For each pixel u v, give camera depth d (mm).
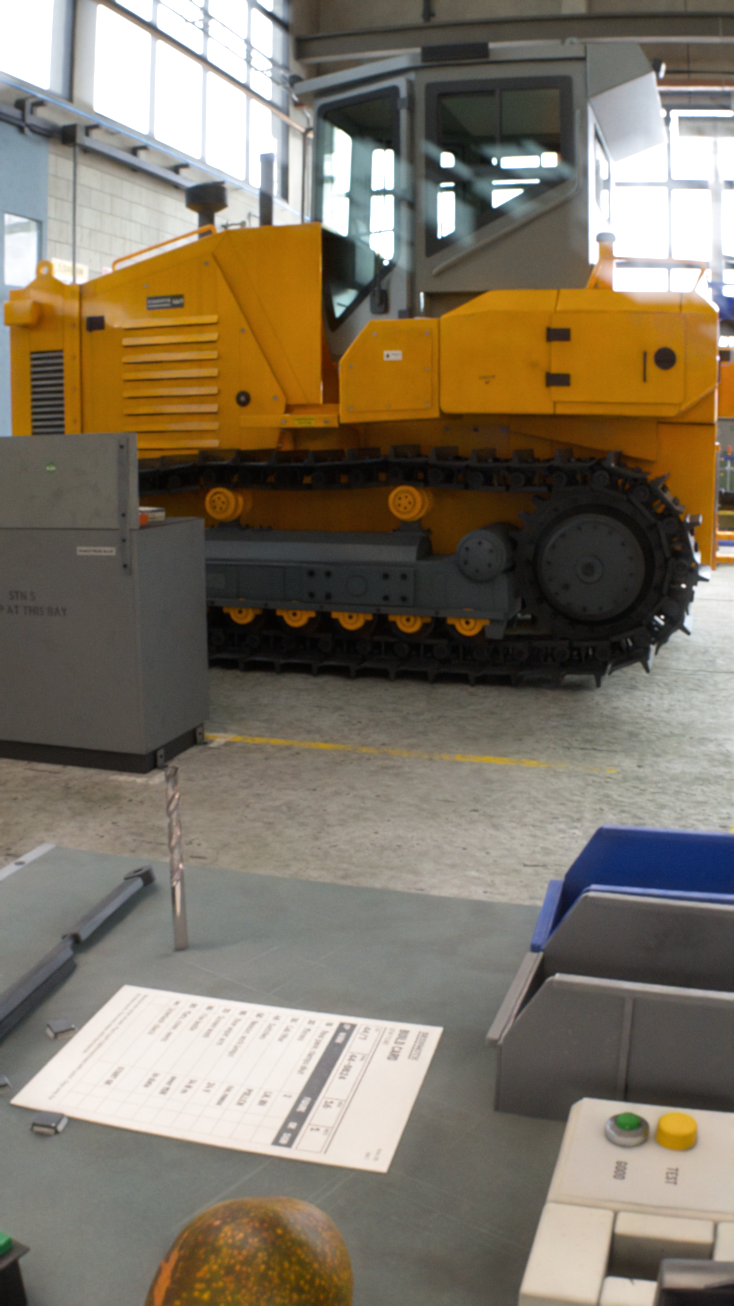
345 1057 632
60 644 4101
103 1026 660
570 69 5236
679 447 5608
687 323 4907
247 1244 354
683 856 760
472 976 734
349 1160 534
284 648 6085
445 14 14574
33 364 6530
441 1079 610
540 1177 519
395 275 5722
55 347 6440
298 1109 579
